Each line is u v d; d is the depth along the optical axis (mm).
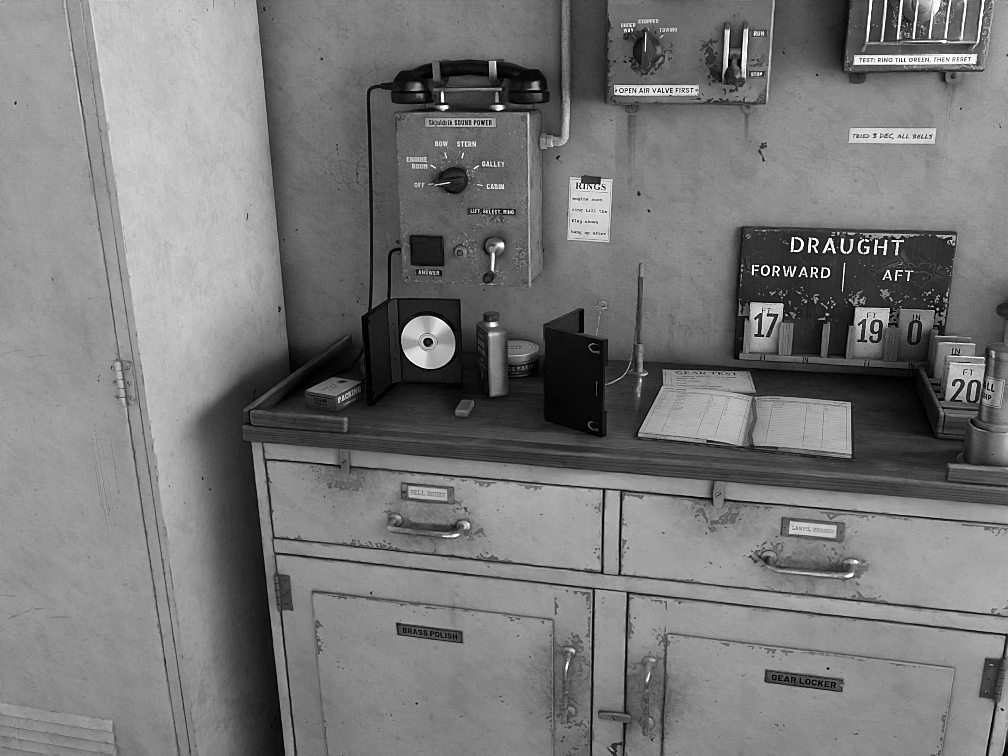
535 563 1513
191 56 1552
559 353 1477
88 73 1345
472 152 1639
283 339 1920
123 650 1666
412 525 1543
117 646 1667
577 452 1420
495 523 1507
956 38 1450
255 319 1806
